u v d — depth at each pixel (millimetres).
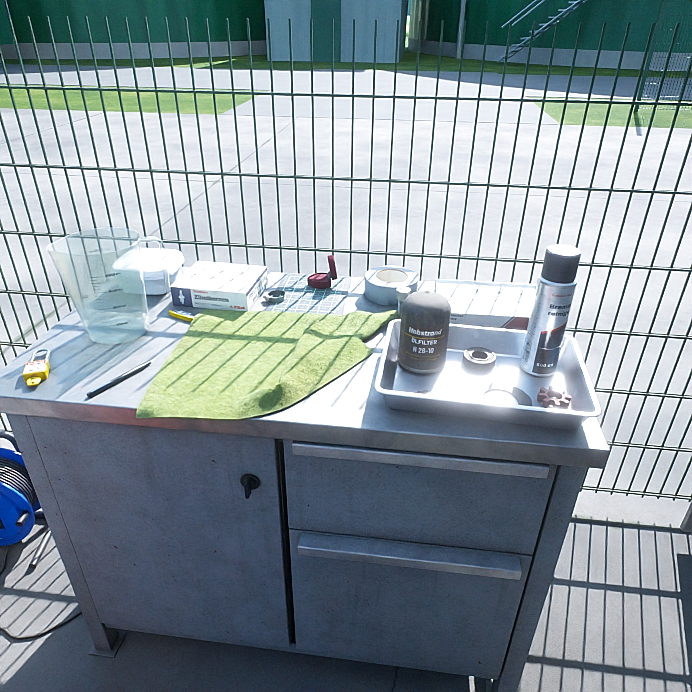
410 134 7711
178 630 1335
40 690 1362
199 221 4428
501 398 970
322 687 1373
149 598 1283
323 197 5034
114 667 1411
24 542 1741
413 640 1234
